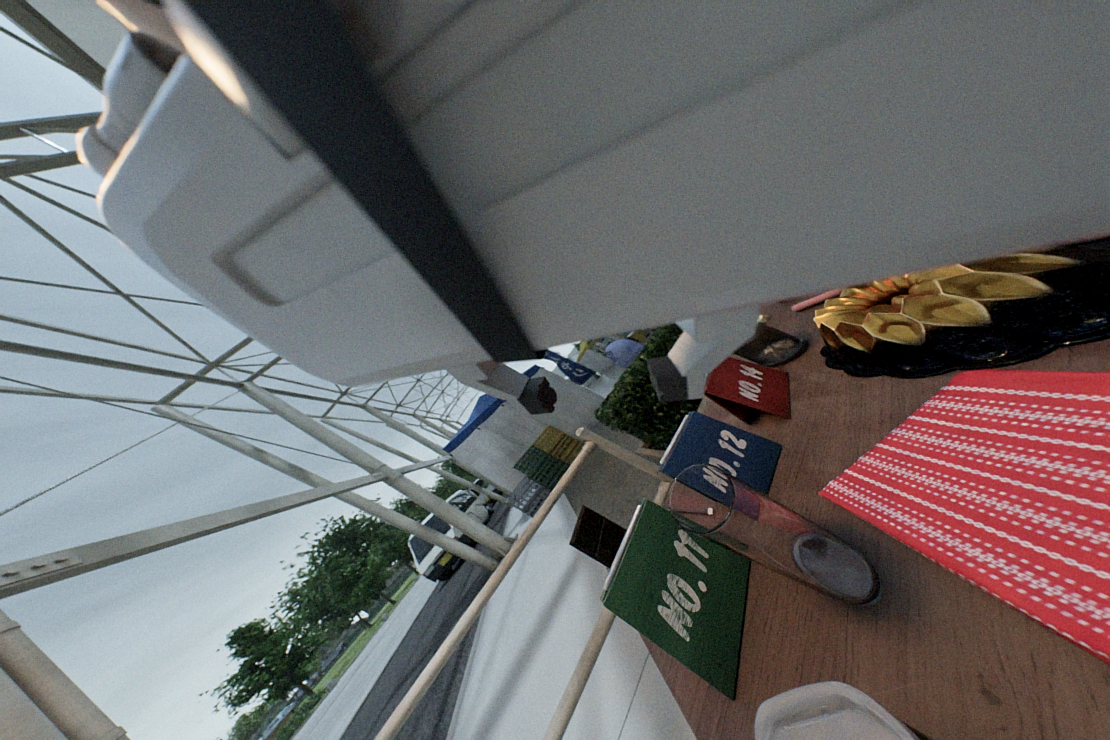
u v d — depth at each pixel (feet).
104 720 2.653
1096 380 0.522
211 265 0.167
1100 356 0.575
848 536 0.707
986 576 0.473
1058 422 0.538
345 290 0.170
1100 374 0.520
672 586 0.824
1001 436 0.591
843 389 1.057
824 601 0.653
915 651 0.500
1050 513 0.474
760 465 1.060
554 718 1.969
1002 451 0.574
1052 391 0.566
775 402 1.246
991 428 0.612
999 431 0.598
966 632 0.472
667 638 0.739
